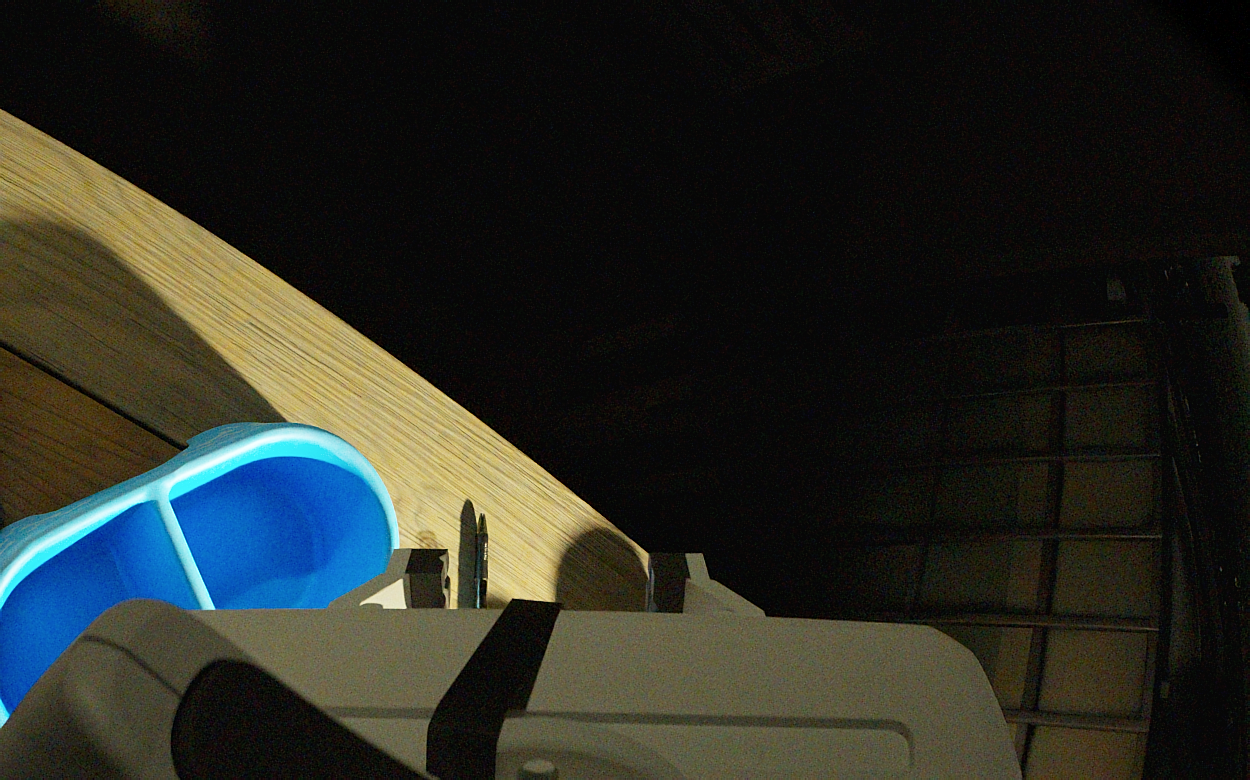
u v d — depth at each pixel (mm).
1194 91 973
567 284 1670
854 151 2121
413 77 1356
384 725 173
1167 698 892
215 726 78
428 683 178
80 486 546
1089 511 1059
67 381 533
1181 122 1000
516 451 768
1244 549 13430
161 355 569
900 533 1284
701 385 1357
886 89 1704
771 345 2308
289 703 87
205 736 77
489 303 1618
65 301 519
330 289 1490
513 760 144
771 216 2301
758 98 2279
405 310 1590
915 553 1256
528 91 1571
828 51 1624
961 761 155
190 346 582
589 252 1672
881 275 1466
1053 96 1277
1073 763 974
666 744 166
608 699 173
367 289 1535
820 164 2231
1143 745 886
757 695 173
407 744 168
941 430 1291
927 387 1363
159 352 568
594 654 185
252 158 1357
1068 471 1104
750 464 1624
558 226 1617
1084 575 1040
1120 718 919
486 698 152
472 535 747
